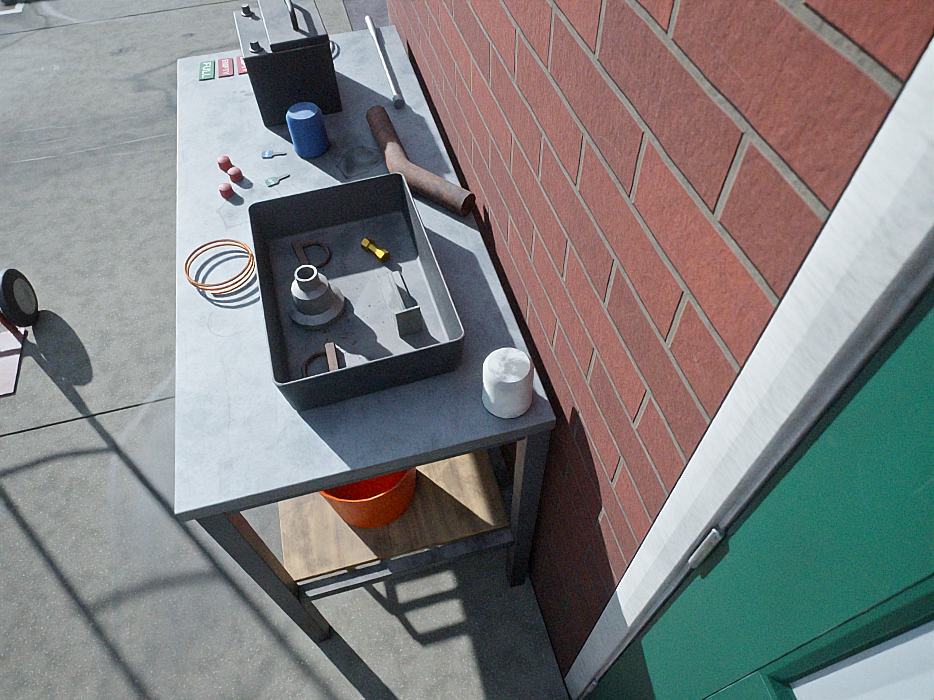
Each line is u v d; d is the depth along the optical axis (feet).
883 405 1.178
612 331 2.280
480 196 3.931
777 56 1.169
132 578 5.436
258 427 3.080
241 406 3.154
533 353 3.507
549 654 4.996
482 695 4.838
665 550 2.262
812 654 1.619
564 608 4.264
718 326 1.577
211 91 4.848
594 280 2.341
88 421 6.381
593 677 3.987
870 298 1.096
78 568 5.499
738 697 2.068
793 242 1.240
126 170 8.776
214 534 3.144
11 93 10.013
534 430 3.096
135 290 7.430
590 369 2.615
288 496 3.071
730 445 1.650
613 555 2.888
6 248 7.910
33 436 6.295
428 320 3.430
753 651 1.893
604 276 2.237
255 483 2.905
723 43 1.312
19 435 6.306
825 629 1.514
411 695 4.851
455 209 3.868
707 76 1.391
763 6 1.175
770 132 1.234
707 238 1.536
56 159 8.966
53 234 8.040
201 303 3.567
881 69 0.962
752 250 1.373
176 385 3.240
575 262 2.500
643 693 3.099
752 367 1.473
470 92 3.573
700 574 2.139
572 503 3.410
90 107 9.721
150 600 5.323
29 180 8.701
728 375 1.583
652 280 1.876
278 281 3.630
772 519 1.631
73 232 8.053
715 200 1.467
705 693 2.330
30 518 5.784
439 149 4.346
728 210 1.426
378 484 4.658
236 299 3.578
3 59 10.640
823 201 1.139
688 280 1.670
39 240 7.981
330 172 4.229
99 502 5.859
